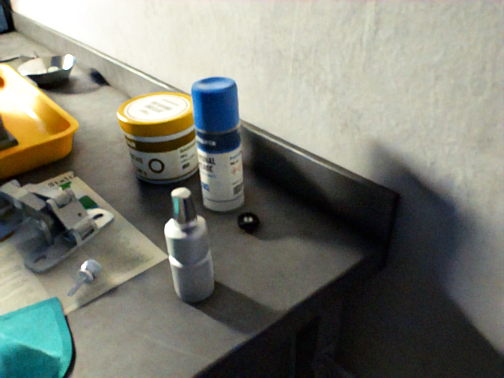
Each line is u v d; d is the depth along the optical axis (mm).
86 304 423
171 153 562
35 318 408
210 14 573
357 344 602
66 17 1002
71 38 1014
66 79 935
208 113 458
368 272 474
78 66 1031
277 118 547
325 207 522
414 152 410
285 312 402
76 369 364
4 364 353
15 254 488
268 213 526
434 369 501
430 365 504
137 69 804
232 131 476
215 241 489
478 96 343
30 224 533
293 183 553
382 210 453
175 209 369
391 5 371
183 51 661
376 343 567
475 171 369
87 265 441
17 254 488
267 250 472
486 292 406
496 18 310
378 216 461
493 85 330
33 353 360
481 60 330
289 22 470
